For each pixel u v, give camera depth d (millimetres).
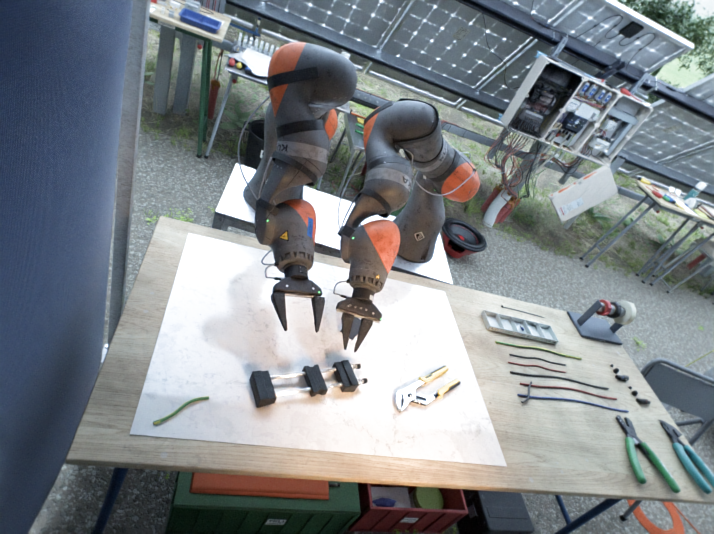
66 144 698
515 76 3947
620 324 1810
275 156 1114
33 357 868
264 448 935
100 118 792
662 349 3636
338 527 1576
